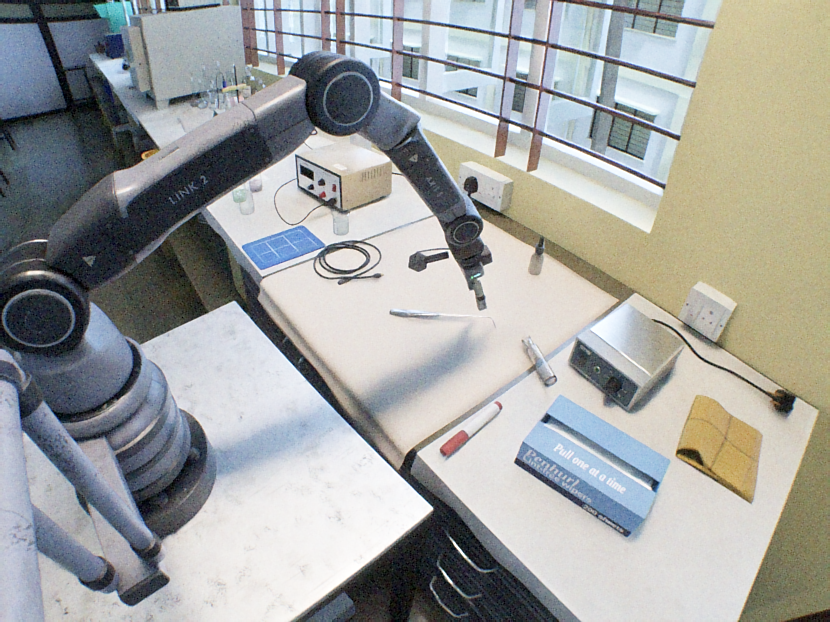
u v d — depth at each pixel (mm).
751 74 641
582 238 1100
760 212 713
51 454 216
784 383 768
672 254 906
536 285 1018
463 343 862
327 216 1242
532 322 917
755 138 674
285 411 698
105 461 395
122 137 2809
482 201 1283
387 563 1193
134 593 304
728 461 629
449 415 726
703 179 786
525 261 1098
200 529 530
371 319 909
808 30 566
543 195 1152
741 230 755
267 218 1227
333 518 560
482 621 813
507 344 863
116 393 430
